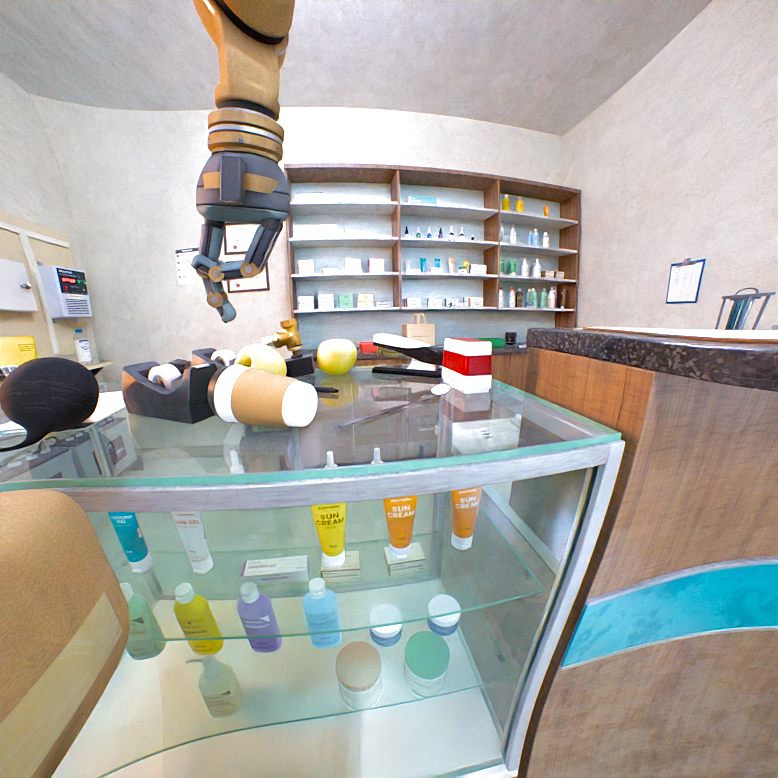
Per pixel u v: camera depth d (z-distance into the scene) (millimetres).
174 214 1798
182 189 1762
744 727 462
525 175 2048
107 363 1706
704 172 1209
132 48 1258
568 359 340
